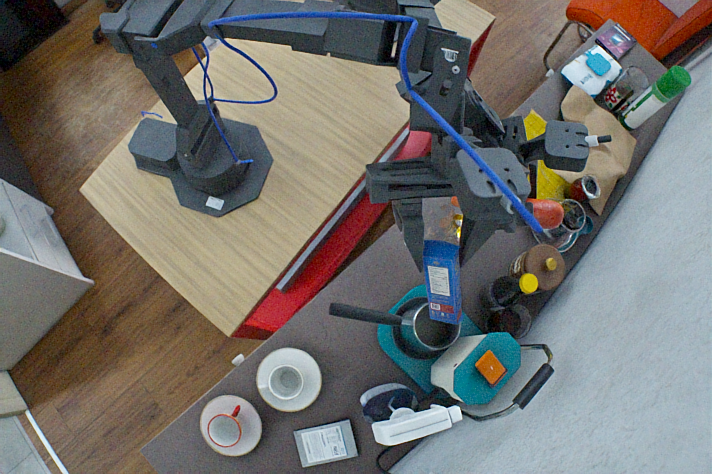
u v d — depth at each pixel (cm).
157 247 73.5
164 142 73.7
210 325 146.3
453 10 91.9
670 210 50.3
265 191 76.9
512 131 45.6
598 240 73.4
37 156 165.3
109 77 177.9
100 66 180.2
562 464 29.8
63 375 137.7
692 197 46.1
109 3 189.7
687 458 19.9
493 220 36.2
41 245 123.2
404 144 149.1
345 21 28.4
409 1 48.2
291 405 65.2
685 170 54.8
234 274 72.4
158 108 82.1
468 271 73.5
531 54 186.2
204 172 69.0
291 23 32.2
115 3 194.3
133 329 144.7
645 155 82.3
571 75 83.2
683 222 43.8
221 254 73.4
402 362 67.3
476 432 51.4
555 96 85.5
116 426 133.4
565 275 73.6
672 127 78.4
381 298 71.9
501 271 73.6
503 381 52.1
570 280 70.9
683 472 19.5
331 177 78.0
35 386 135.5
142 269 151.5
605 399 32.5
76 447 129.6
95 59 181.7
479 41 99.5
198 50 181.9
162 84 48.8
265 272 72.6
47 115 172.0
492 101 176.2
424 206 76.9
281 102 82.6
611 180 73.4
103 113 171.7
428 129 33.7
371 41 28.7
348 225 142.5
